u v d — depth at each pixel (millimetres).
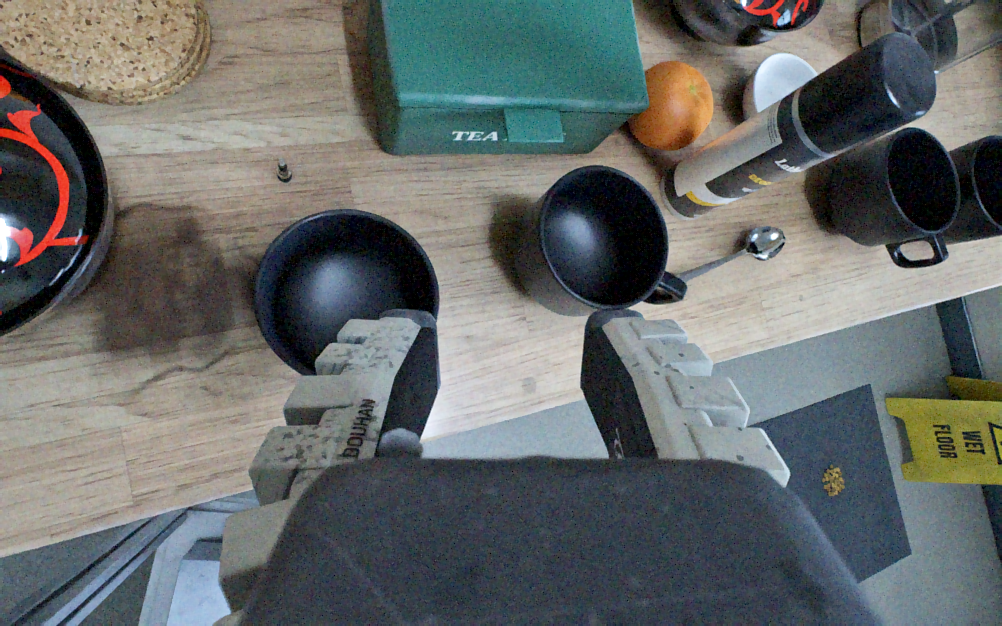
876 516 1638
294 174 303
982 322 1744
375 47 297
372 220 252
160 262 275
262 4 308
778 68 422
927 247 487
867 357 1712
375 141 322
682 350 96
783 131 286
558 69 286
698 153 356
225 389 279
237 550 57
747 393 1529
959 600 1727
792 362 1601
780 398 1568
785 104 285
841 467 1612
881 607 1609
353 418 79
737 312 402
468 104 270
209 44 292
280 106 305
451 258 330
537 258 287
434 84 261
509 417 331
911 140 411
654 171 391
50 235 203
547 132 286
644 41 402
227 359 281
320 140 311
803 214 438
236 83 298
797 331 421
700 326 389
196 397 274
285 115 305
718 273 400
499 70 274
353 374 90
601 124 321
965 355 1797
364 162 318
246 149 296
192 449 271
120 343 265
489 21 275
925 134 402
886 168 380
